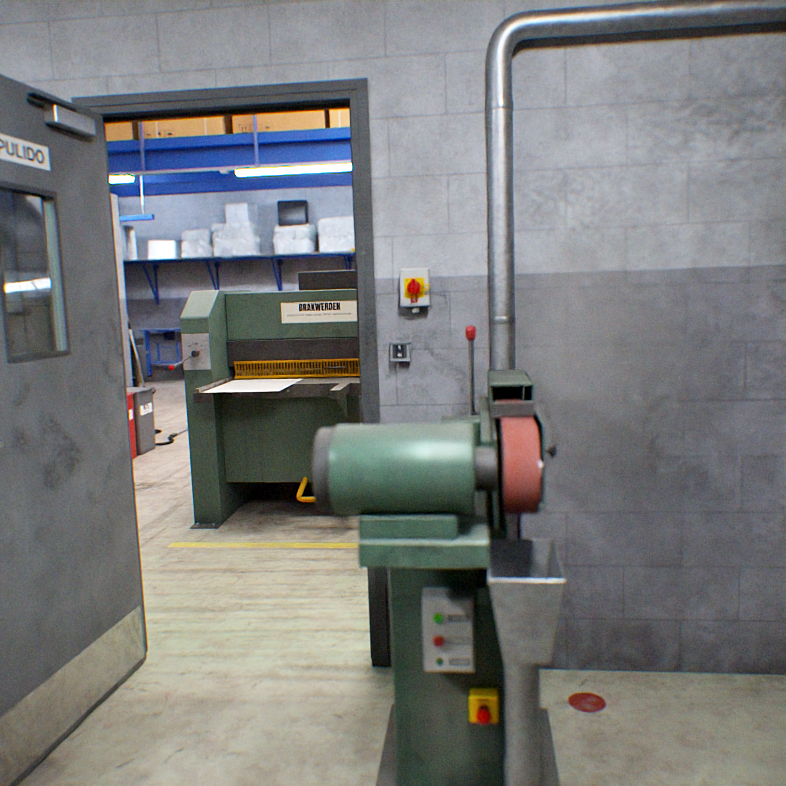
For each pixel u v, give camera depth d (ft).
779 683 8.589
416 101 8.356
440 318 8.653
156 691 8.874
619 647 8.950
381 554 5.397
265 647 9.897
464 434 5.371
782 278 8.187
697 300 8.316
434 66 8.285
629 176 8.218
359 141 8.457
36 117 7.563
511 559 5.938
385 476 5.302
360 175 8.511
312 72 8.437
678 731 7.733
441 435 5.383
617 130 8.167
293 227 39.161
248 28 8.448
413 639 6.467
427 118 8.368
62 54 8.718
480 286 8.554
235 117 34.153
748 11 7.575
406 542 5.375
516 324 8.568
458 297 8.598
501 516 6.559
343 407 14.358
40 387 7.587
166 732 8.024
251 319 15.781
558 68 8.147
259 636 10.225
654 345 8.432
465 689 6.477
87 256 8.415
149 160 34.890
